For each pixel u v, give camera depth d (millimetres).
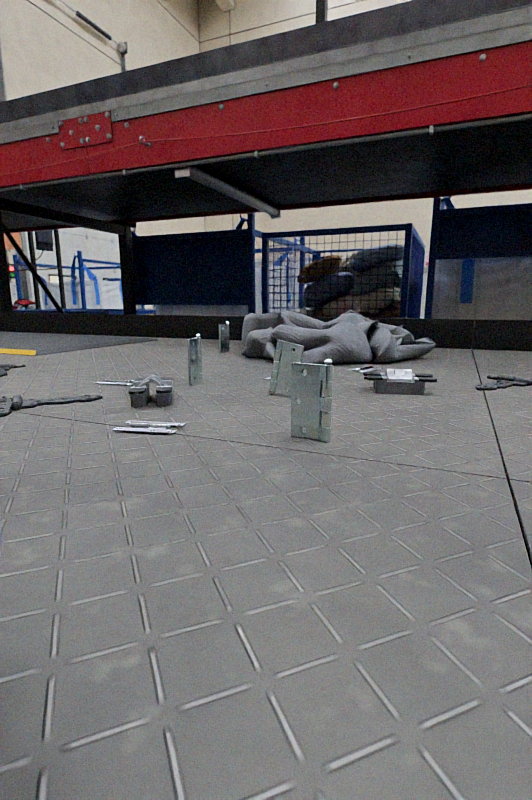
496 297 2527
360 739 165
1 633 217
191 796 146
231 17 11972
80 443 507
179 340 1835
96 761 157
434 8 1334
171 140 1729
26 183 2122
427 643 211
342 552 287
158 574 264
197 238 3102
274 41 1525
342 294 3030
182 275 3209
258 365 1121
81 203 2654
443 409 666
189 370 849
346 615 229
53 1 8143
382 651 206
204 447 493
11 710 176
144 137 1822
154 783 150
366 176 2080
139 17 10207
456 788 148
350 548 292
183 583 255
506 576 262
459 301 2618
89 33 8950
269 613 231
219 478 407
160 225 11567
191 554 285
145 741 164
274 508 348
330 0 10971
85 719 172
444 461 450
